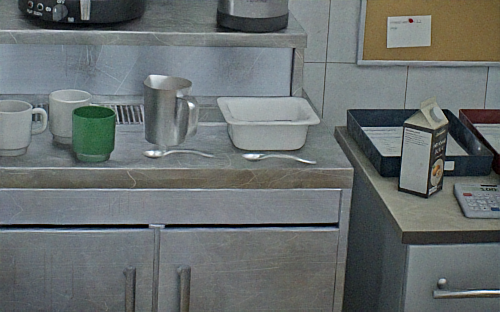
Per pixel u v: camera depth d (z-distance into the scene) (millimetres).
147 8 2961
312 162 2471
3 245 2386
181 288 2396
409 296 2595
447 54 3215
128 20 2847
